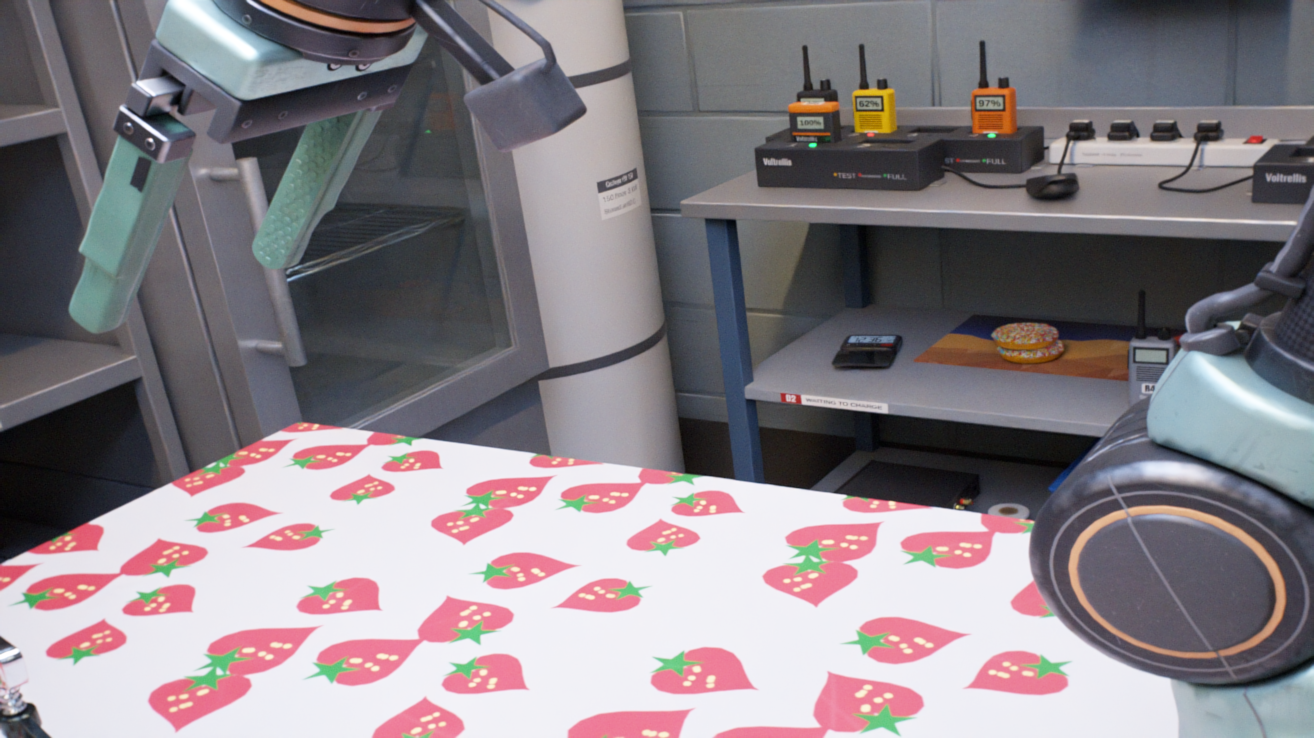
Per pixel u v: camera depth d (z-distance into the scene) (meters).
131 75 1.548
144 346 1.702
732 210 2.114
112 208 0.476
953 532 1.049
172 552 1.137
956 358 2.313
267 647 0.976
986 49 2.376
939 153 2.116
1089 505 0.362
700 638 0.936
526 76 0.433
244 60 0.434
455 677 0.917
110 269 0.490
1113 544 0.361
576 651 0.934
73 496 1.959
